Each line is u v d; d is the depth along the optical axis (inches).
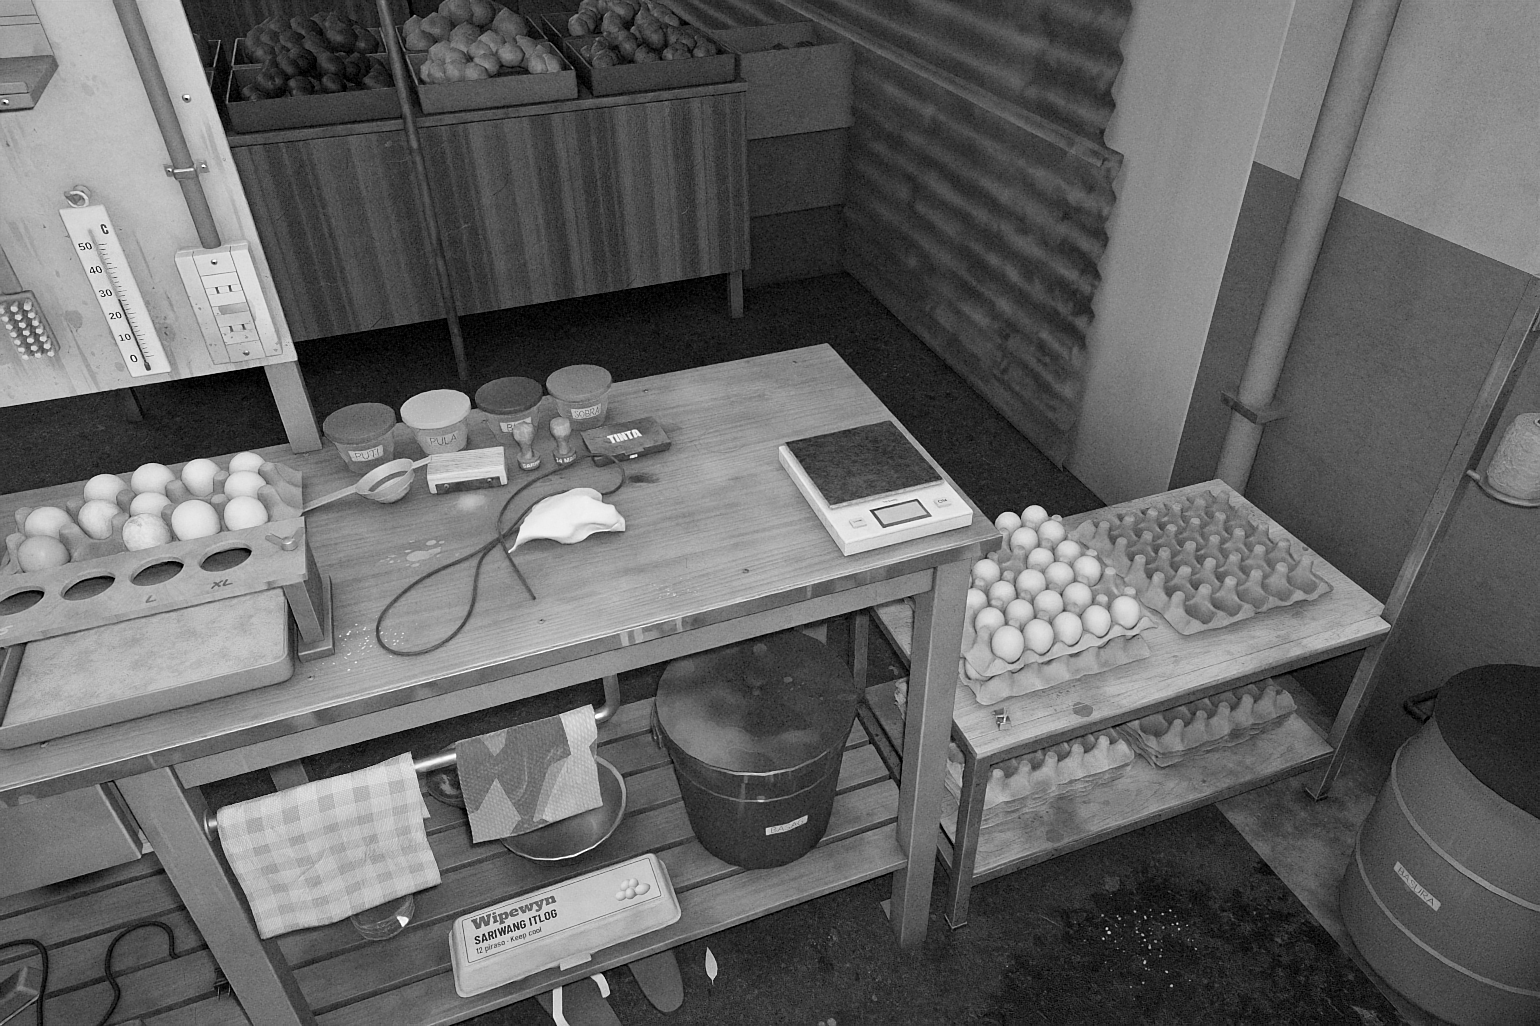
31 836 37.60
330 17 122.21
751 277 143.57
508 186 116.63
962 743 58.15
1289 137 72.39
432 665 40.12
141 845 40.07
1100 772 66.87
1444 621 69.18
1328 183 67.45
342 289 116.61
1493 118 59.31
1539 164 57.55
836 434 50.72
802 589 43.67
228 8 175.05
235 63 118.64
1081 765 66.27
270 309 47.19
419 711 41.79
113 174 42.84
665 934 56.66
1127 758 67.13
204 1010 53.96
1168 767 69.57
